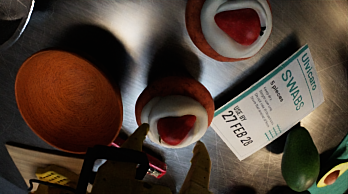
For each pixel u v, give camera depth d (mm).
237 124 238
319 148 288
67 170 301
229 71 228
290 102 216
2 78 238
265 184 326
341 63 215
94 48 219
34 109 215
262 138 249
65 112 239
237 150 263
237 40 141
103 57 224
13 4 193
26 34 211
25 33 210
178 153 285
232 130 244
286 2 188
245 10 132
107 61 226
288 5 189
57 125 232
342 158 307
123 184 98
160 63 226
